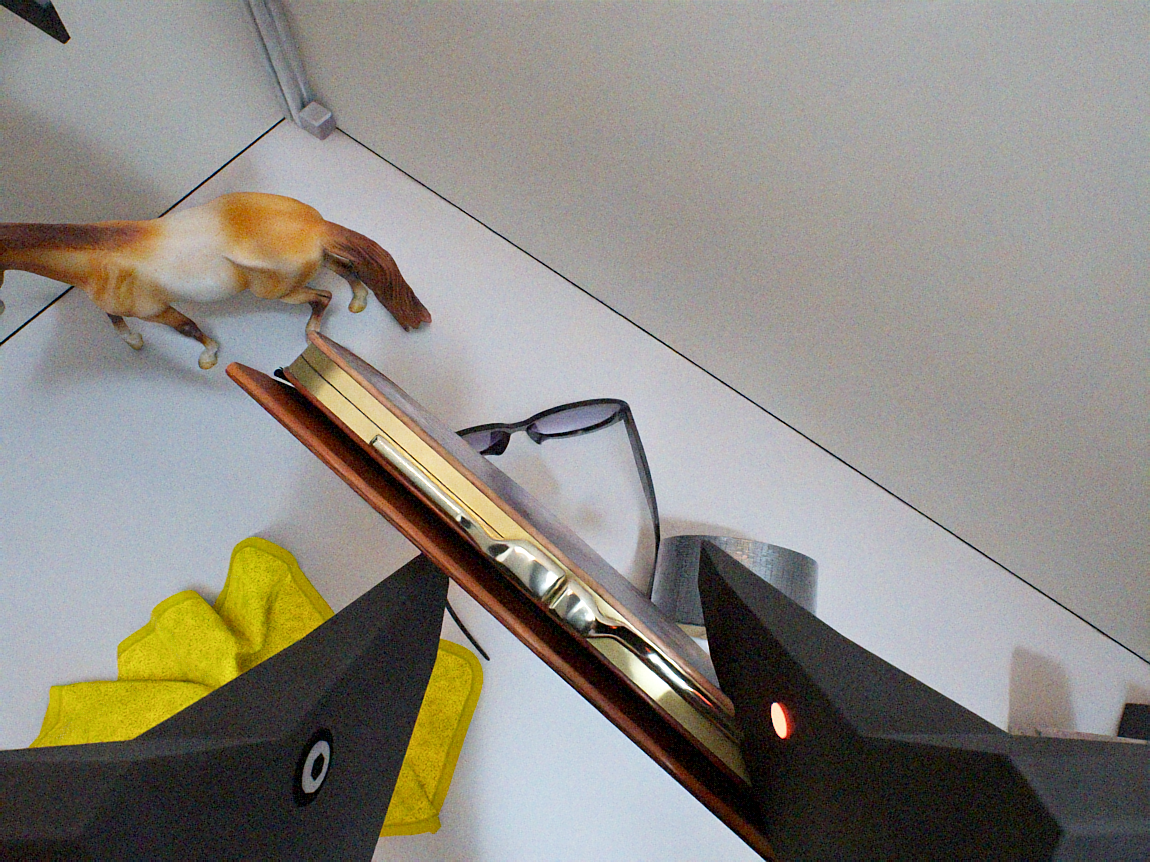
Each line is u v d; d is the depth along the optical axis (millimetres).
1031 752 50
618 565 417
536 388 455
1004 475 376
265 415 423
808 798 80
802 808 82
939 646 424
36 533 381
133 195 438
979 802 51
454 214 498
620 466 442
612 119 337
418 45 381
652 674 106
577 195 404
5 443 397
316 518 404
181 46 405
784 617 93
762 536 436
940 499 431
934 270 295
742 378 456
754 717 96
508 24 328
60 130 373
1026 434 341
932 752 57
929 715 71
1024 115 225
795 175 299
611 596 108
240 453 413
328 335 449
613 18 290
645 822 367
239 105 468
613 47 302
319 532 401
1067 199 238
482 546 102
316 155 502
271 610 380
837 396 409
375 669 89
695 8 264
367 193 495
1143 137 210
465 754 368
